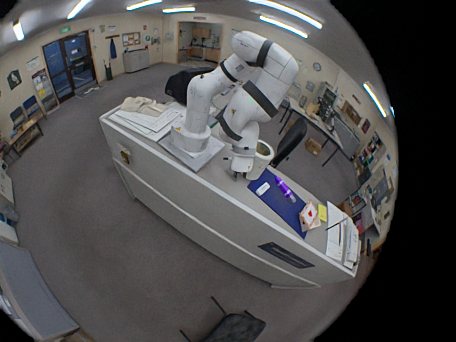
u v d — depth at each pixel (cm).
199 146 51.4
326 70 176.2
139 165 74.2
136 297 88.6
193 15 333.2
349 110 167.2
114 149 86.1
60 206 140.0
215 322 69.2
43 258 91.5
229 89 185.9
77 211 139.6
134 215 144.0
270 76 20.6
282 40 228.6
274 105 24.6
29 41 109.5
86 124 246.8
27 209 125.8
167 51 527.8
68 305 62.8
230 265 110.6
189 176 49.5
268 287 86.7
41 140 220.7
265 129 254.2
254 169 44.4
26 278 48.2
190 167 50.4
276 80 20.1
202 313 78.3
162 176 64.1
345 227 28.0
